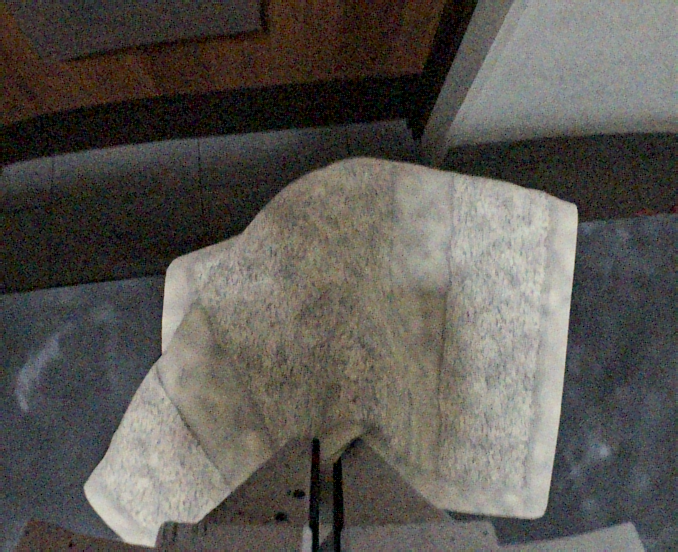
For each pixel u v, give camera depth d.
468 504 0.197
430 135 0.992
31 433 0.207
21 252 0.972
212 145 1.044
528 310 0.226
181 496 0.192
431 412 0.204
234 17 0.612
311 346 0.165
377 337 0.168
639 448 0.218
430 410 0.204
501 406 0.216
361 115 1.032
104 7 0.548
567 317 0.226
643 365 0.227
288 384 0.174
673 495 0.212
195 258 0.230
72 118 0.896
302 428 0.164
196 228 1.001
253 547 0.097
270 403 0.181
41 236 0.981
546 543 0.083
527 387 0.219
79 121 0.910
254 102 0.938
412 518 0.110
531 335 0.224
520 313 0.225
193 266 0.225
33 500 0.199
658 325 0.232
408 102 1.007
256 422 0.185
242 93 0.906
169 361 0.199
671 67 0.731
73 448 0.207
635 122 0.942
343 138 1.062
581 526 0.209
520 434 0.214
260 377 0.186
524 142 0.970
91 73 0.785
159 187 1.017
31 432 0.207
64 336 0.218
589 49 0.696
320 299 0.172
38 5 0.495
